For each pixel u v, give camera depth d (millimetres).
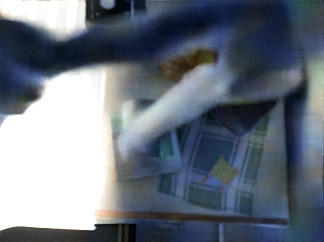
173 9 262
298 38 726
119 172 712
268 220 695
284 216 697
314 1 654
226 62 294
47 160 727
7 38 290
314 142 627
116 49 270
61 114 752
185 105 414
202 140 737
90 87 765
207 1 266
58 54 284
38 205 699
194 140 737
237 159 726
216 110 695
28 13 812
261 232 927
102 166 726
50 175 719
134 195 710
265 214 698
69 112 752
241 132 677
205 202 704
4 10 820
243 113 652
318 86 621
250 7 272
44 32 292
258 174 717
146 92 765
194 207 703
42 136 740
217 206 702
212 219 697
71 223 701
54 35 289
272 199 705
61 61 286
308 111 659
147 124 534
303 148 675
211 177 717
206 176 713
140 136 577
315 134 624
